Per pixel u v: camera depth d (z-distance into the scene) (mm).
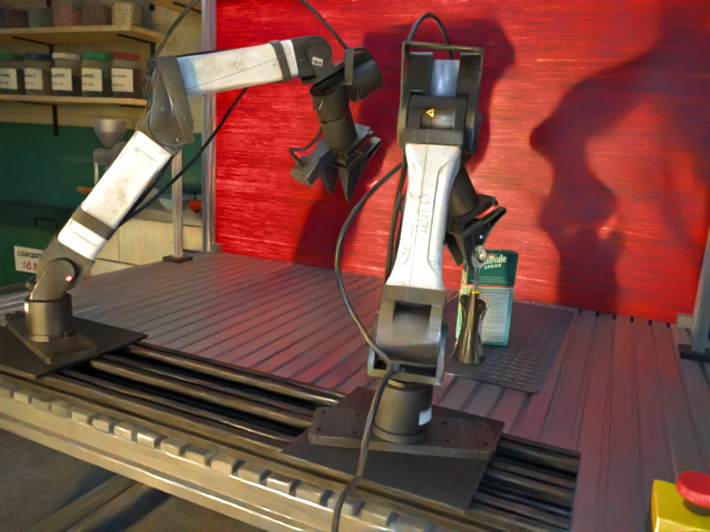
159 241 2011
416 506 556
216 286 1370
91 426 719
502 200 1392
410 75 699
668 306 1279
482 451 599
